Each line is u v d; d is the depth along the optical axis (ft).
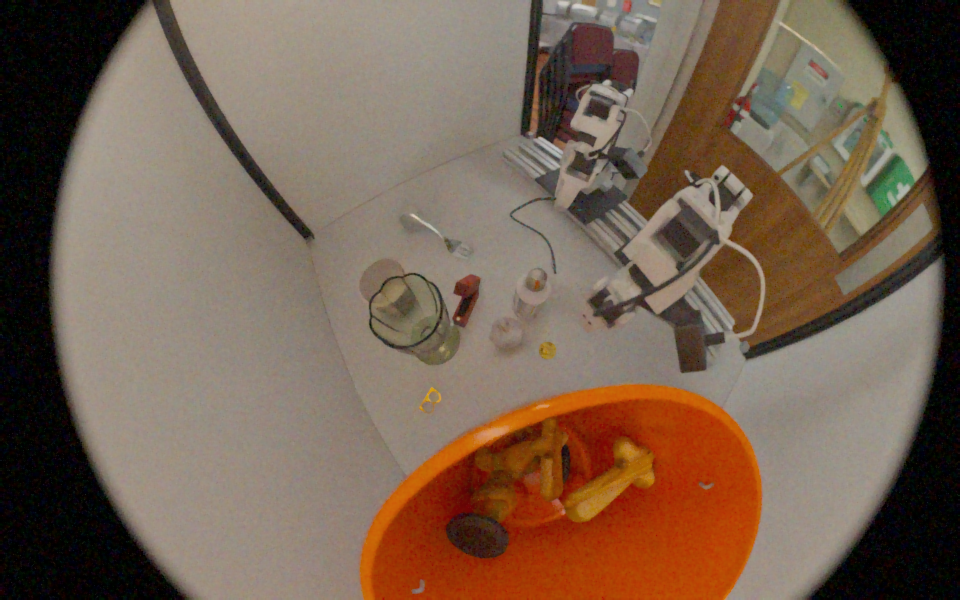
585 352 1.253
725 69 0.946
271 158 0.987
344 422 0.826
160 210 0.252
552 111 3.807
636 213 1.594
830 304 0.879
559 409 0.335
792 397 0.550
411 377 1.182
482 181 1.835
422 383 1.171
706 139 1.504
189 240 0.379
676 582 0.202
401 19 0.830
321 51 0.732
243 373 0.447
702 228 0.443
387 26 0.827
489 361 1.233
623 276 0.630
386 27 0.829
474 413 1.109
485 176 1.863
